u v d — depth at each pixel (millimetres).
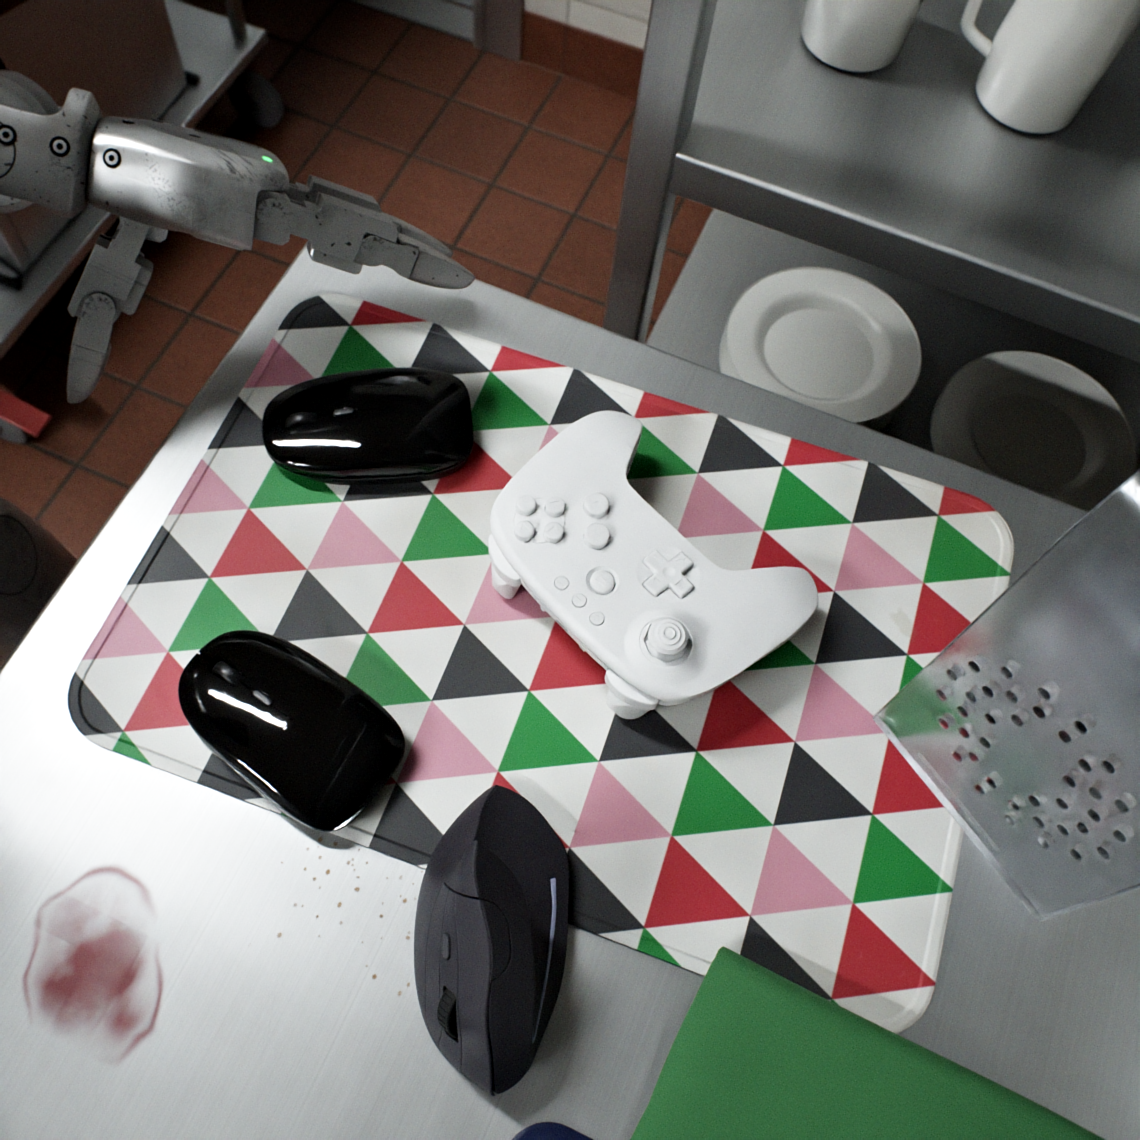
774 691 510
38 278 1484
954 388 939
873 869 476
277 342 585
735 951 458
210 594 518
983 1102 420
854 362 948
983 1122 417
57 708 492
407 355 585
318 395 546
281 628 512
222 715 470
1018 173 614
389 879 465
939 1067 425
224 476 547
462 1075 433
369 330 592
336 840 472
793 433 577
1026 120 619
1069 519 562
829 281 971
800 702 508
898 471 570
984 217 598
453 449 541
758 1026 429
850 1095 419
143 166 460
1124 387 991
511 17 1864
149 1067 429
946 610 533
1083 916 472
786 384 933
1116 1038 451
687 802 485
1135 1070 446
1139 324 574
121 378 1603
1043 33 577
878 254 608
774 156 611
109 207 472
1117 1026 453
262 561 527
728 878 471
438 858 447
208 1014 439
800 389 932
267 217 476
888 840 482
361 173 1803
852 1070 423
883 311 960
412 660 508
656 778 489
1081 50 576
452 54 1939
